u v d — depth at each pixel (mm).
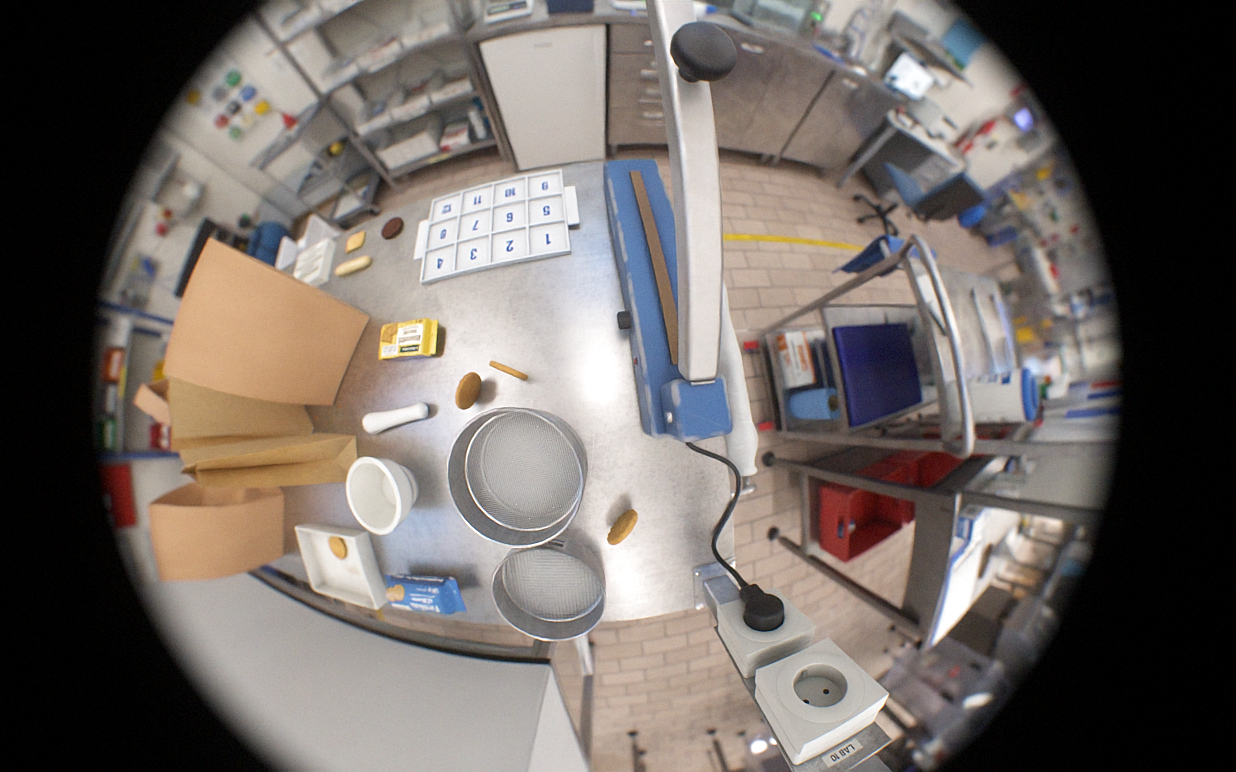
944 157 714
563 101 921
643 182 316
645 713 929
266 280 171
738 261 1301
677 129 132
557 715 309
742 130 1107
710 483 331
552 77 779
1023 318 908
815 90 728
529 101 888
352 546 302
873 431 1178
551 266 371
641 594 309
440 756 134
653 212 308
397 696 223
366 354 351
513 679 331
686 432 218
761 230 1337
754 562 1087
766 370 1075
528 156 1236
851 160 1518
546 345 355
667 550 319
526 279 368
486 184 383
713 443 339
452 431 337
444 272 366
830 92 708
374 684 229
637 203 310
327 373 308
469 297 364
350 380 345
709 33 73
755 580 1072
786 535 1105
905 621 314
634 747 773
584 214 385
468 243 373
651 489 330
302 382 264
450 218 376
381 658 303
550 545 283
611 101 950
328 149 835
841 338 668
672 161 153
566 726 323
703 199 153
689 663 996
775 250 1319
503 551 316
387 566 304
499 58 631
